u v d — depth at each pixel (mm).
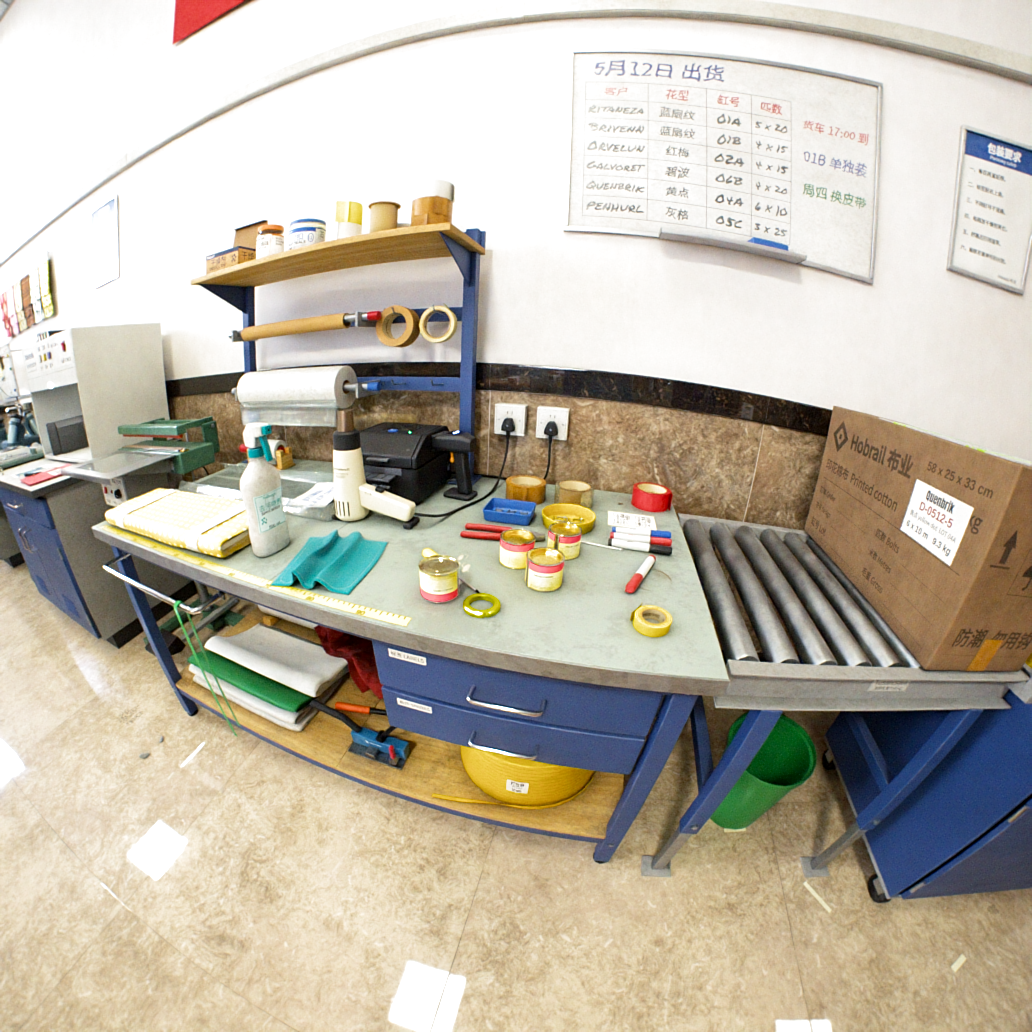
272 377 1092
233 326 1297
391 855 798
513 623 597
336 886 692
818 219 760
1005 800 354
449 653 561
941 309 734
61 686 1000
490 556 786
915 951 429
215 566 672
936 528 458
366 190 1015
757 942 548
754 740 532
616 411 1109
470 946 599
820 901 597
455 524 915
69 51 876
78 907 449
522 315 1086
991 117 473
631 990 500
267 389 1093
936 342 774
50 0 760
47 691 956
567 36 705
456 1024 444
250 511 684
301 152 987
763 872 707
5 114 1070
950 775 483
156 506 812
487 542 840
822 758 999
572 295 1034
